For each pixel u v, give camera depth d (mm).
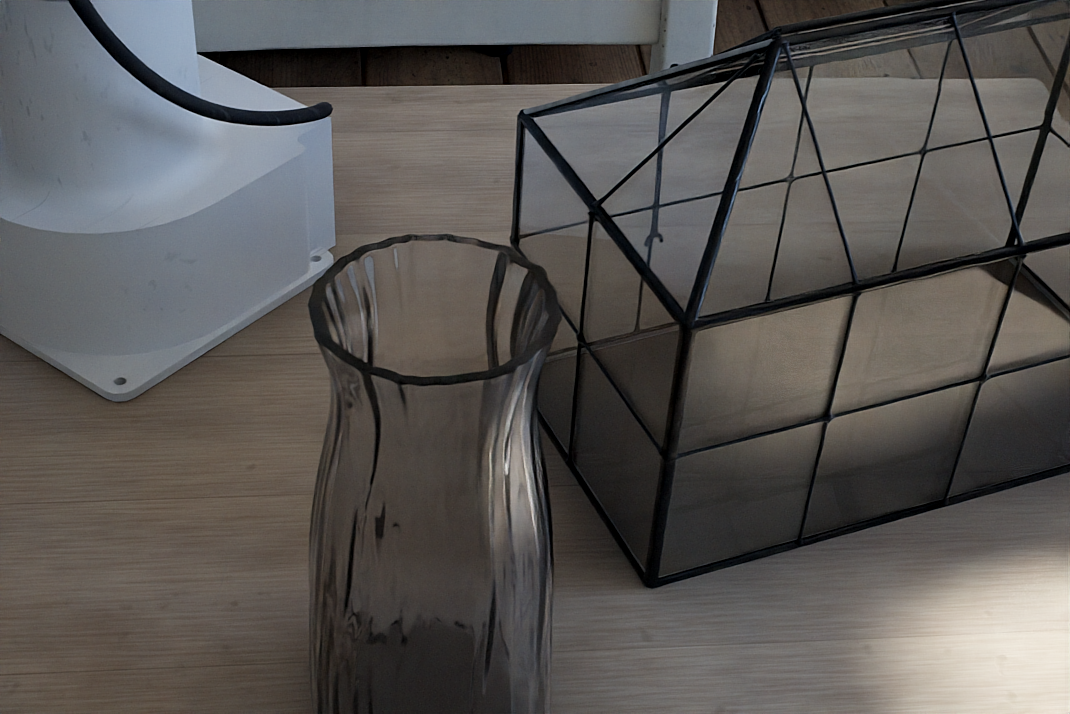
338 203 861
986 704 648
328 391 760
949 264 619
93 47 682
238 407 750
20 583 672
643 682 649
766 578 690
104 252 723
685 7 1113
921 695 650
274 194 763
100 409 745
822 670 657
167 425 740
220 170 752
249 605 669
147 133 718
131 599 668
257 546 691
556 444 736
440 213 858
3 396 749
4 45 690
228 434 737
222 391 757
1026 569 699
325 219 819
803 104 609
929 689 652
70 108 700
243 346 779
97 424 739
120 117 707
